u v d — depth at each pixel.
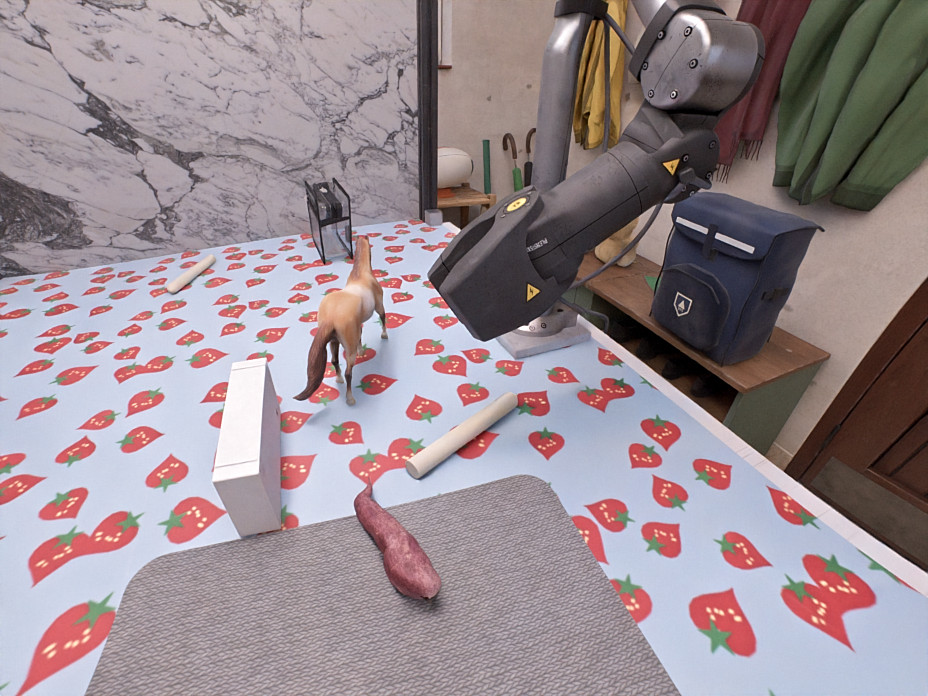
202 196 0.914
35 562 0.326
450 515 0.380
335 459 0.437
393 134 1.015
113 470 0.409
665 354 1.469
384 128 0.999
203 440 0.452
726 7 1.177
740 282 0.943
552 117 0.479
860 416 1.085
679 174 0.324
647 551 0.349
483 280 0.334
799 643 0.285
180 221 0.921
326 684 0.261
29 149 0.750
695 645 0.283
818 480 1.216
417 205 1.140
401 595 0.316
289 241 1.009
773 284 0.925
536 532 0.365
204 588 0.311
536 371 0.573
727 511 0.380
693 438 0.465
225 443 0.345
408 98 0.982
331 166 0.998
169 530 0.355
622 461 0.438
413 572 0.299
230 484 0.317
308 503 0.389
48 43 0.695
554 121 0.480
